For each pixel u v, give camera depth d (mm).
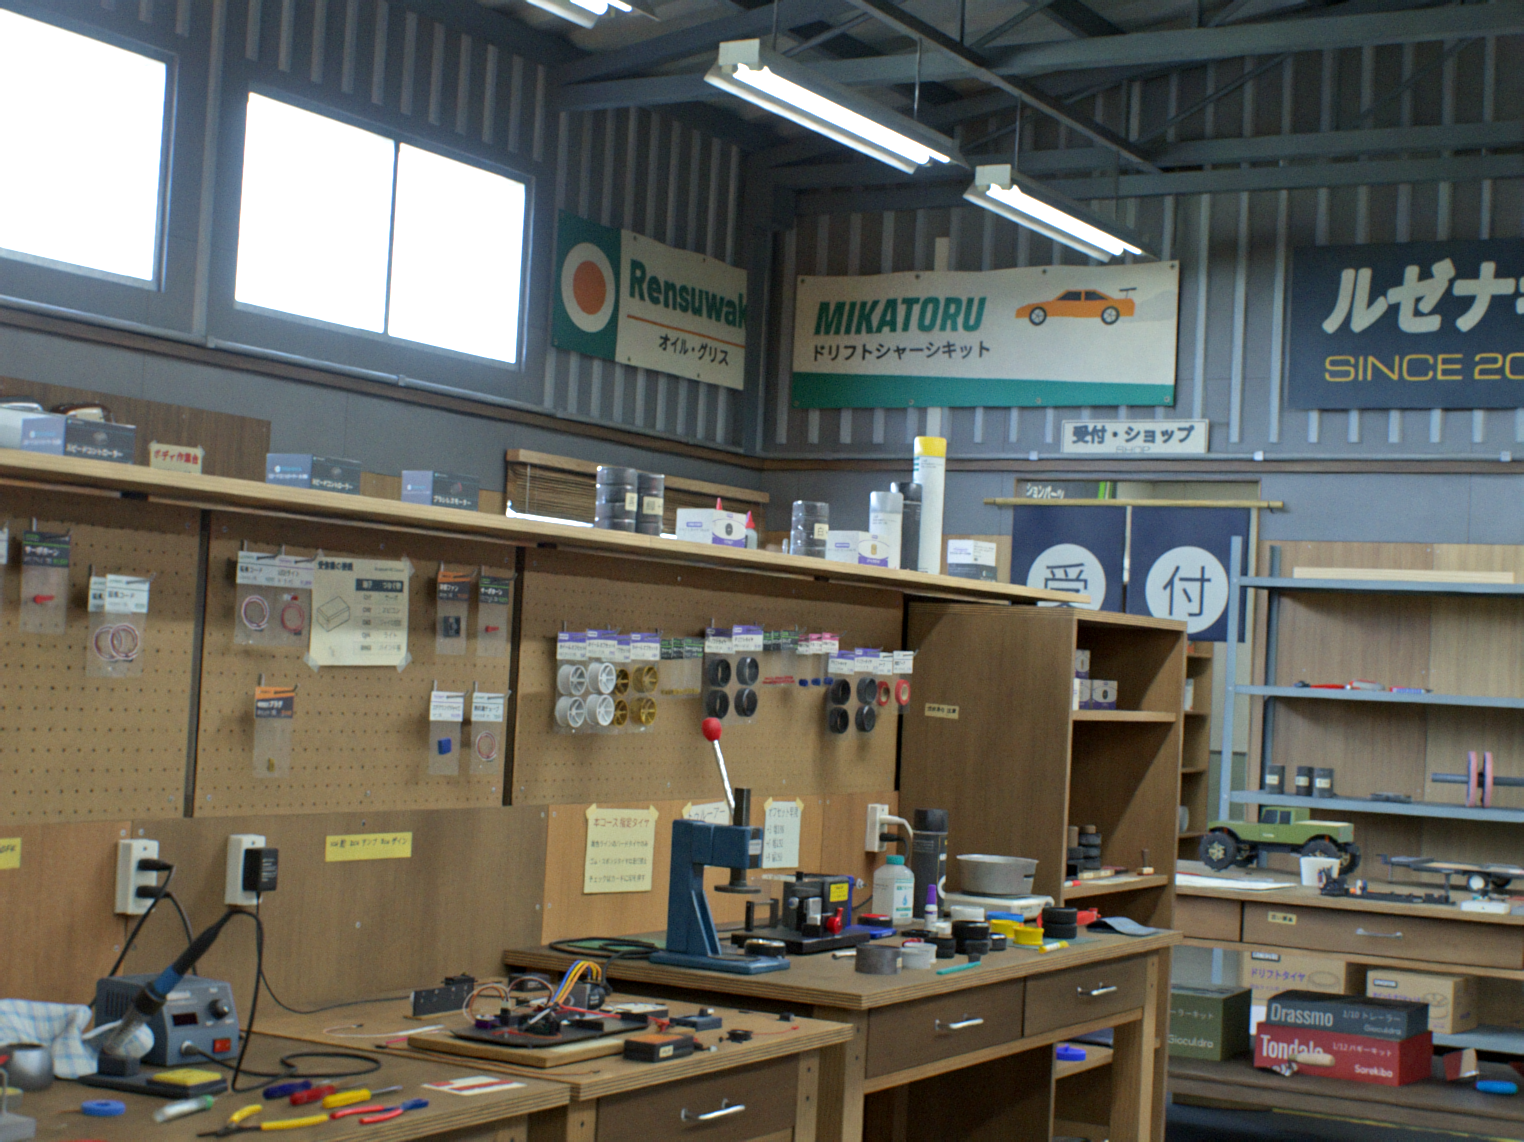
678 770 4155
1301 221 8968
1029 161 9272
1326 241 8908
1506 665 8497
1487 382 8545
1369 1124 7129
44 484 3004
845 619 4666
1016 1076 4715
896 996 3511
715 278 9646
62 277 6698
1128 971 4395
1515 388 8495
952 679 4836
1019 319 9475
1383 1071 6312
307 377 7552
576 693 3821
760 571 4556
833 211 9895
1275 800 8427
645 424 9288
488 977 3695
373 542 3435
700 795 4219
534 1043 2941
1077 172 9431
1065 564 9307
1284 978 8441
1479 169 8590
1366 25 7156
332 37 7657
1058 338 9389
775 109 6864
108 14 6820
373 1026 3152
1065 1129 5291
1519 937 5945
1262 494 8980
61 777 2931
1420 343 8673
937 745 4843
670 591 4119
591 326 8881
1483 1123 5970
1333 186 8884
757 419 9902
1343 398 8802
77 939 2959
